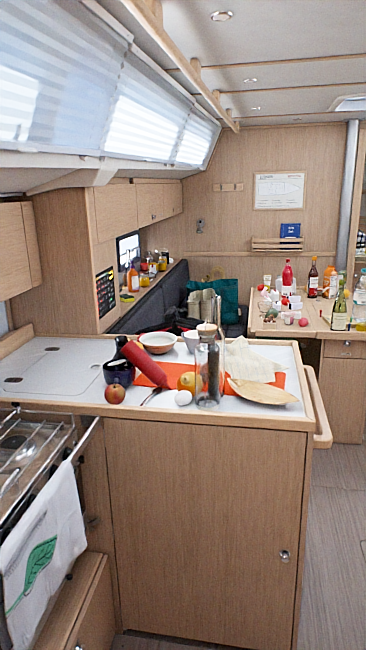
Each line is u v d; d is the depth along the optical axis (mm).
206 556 1352
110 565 1439
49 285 1825
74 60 1077
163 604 1450
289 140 3504
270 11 1170
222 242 3857
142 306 2454
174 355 1660
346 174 3409
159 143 2043
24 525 854
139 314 2360
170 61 1615
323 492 2202
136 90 1533
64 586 1308
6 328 1874
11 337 1733
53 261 1787
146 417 1229
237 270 3911
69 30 1015
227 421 1186
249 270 3891
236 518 1286
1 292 1530
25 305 1875
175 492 1297
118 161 1698
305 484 1207
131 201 2300
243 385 1358
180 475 1274
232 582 1366
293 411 1231
